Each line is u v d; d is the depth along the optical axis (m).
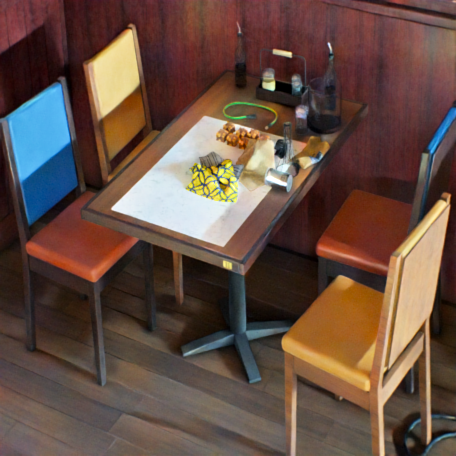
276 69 5.036
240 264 3.854
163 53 5.348
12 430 4.440
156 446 4.336
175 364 4.726
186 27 5.218
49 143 4.648
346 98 4.896
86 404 4.546
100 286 4.484
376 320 4.063
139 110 5.194
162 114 5.493
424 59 4.625
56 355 4.805
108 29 5.476
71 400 4.569
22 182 4.528
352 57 4.803
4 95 5.256
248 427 4.401
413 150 4.812
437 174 4.247
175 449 4.319
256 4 4.964
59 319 5.008
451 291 4.975
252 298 5.078
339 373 3.881
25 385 4.655
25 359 4.791
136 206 4.174
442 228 3.828
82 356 4.793
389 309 3.650
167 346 4.825
